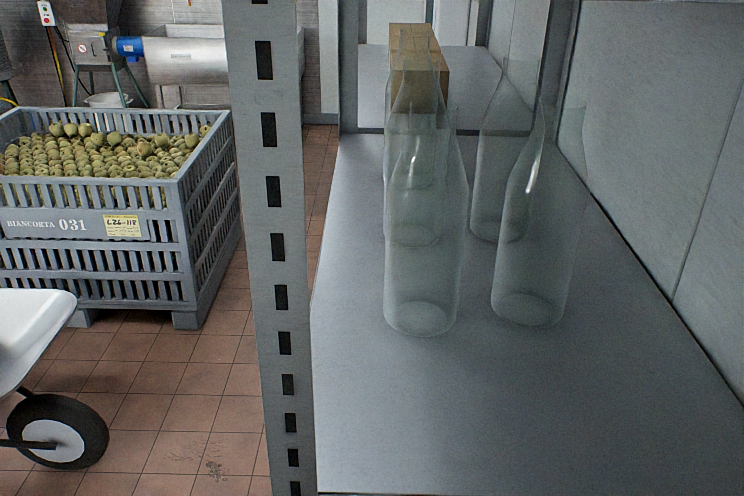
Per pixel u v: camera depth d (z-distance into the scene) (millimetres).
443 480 506
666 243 765
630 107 882
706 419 571
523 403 586
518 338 674
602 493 497
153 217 2563
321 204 4094
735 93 624
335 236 873
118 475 2143
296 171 347
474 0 2364
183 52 4645
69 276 2721
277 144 339
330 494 495
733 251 621
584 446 540
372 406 579
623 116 907
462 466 519
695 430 559
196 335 2840
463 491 497
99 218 2568
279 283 386
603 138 985
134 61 4943
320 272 787
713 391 604
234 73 319
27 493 2073
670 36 765
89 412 2037
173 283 2742
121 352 2725
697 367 636
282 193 354
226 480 2131
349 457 525
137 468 2171
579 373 625
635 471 517
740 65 616
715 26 663
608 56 971
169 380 2571
